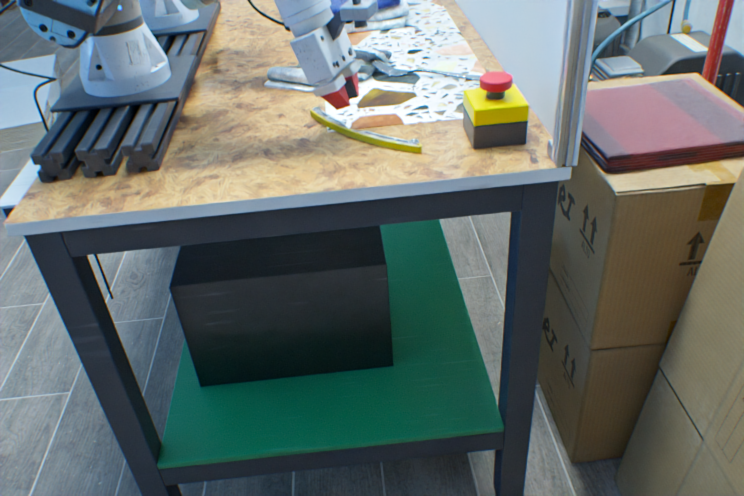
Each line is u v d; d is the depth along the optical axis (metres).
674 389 1.012
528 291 0.891
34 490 1.299
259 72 1.110
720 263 0.898
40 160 0.819
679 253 0.973
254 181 0.799
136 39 0.928
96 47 0.917
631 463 1.153
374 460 1.076
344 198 0.774
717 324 0.905
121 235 0.792
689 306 0.973
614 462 1.254
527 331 0.934
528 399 1.018
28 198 0.806
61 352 1.624
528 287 0.887
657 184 0.917
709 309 0.923
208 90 1.059
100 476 1.314
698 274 0.949
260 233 0.805
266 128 0.922
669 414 1.027
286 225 0.801
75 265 0.816
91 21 0.769
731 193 0.874
